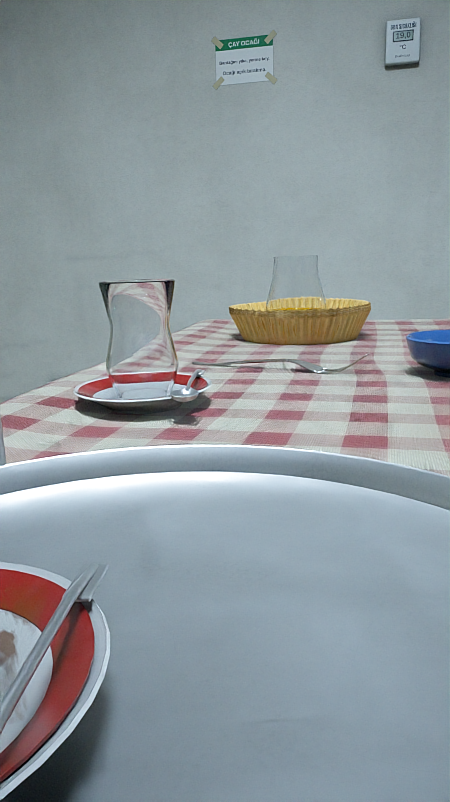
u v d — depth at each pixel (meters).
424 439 0.380
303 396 0.507
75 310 2.582
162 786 0.131
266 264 2.367
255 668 0.168
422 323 0.969
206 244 2.399
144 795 0.129
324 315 0.780
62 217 2.500
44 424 0.428
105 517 0.271
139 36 2.276
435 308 2.271
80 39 2.324
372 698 0.155
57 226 2.514
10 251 2.584
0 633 0.173
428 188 2.184
